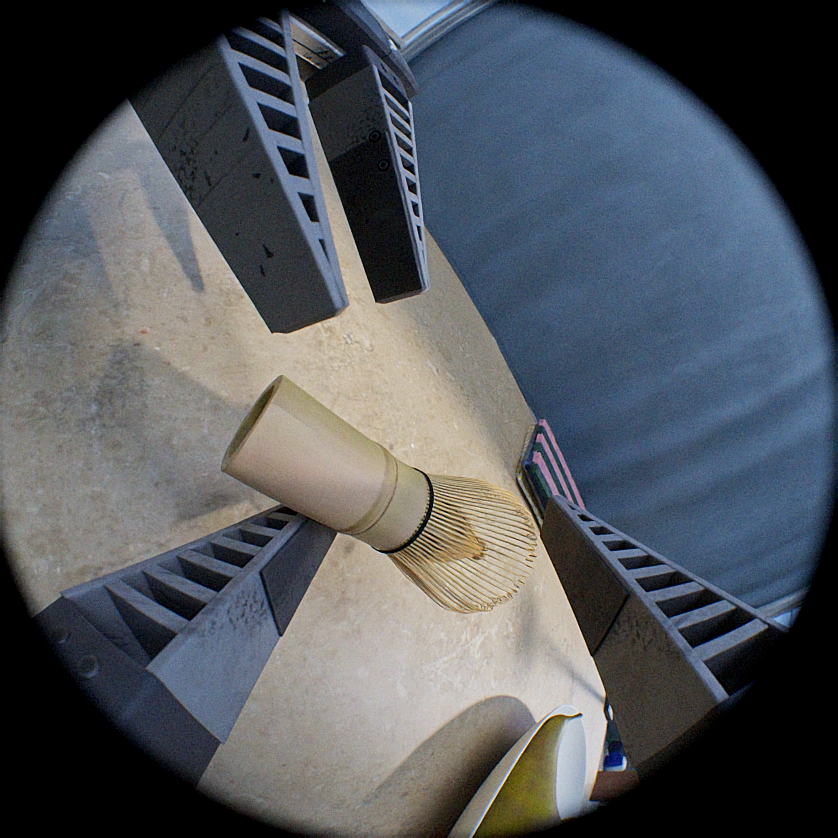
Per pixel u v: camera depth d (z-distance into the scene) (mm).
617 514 450
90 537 53
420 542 81
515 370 488
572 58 228
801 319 183
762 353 248
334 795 57
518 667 189
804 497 216
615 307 372
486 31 263
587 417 448
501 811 70
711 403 323
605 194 326
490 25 250
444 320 345
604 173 312
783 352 222
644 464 404
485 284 475
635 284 345
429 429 225
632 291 350
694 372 328
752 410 273
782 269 185
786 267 179
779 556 251
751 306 244
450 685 134
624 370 399
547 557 316
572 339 423
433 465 211
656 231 303
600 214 338
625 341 382
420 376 247
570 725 156
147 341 90
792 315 194
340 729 81
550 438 407
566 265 399
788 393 225
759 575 278
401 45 912
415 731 102
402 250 78
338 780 63
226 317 125
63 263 58
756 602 276
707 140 181
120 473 69
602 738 279
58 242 54
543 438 372
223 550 54
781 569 243
